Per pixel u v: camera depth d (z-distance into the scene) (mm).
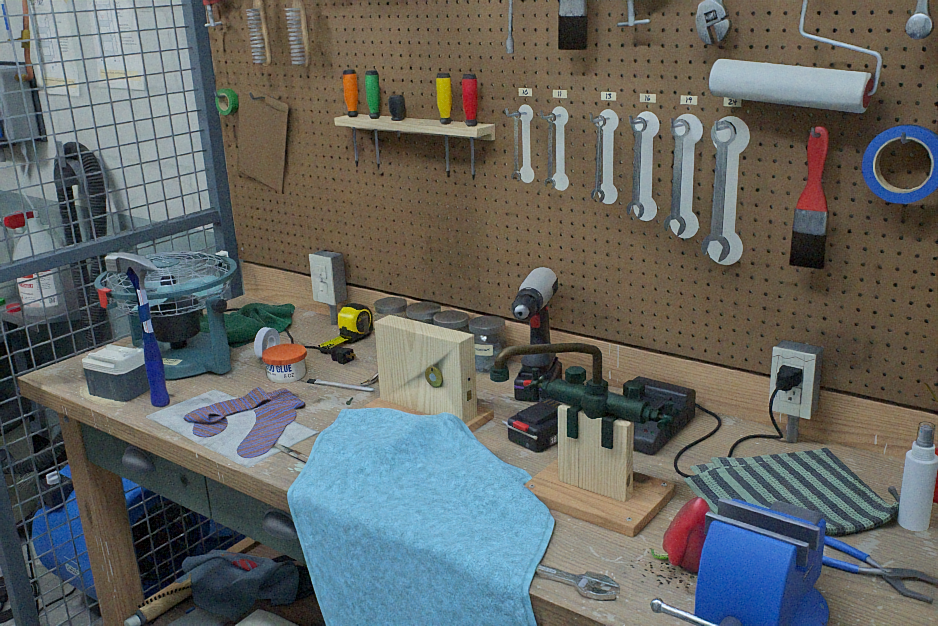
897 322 1463
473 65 1803
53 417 3430
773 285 1568
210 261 2552
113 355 1859
